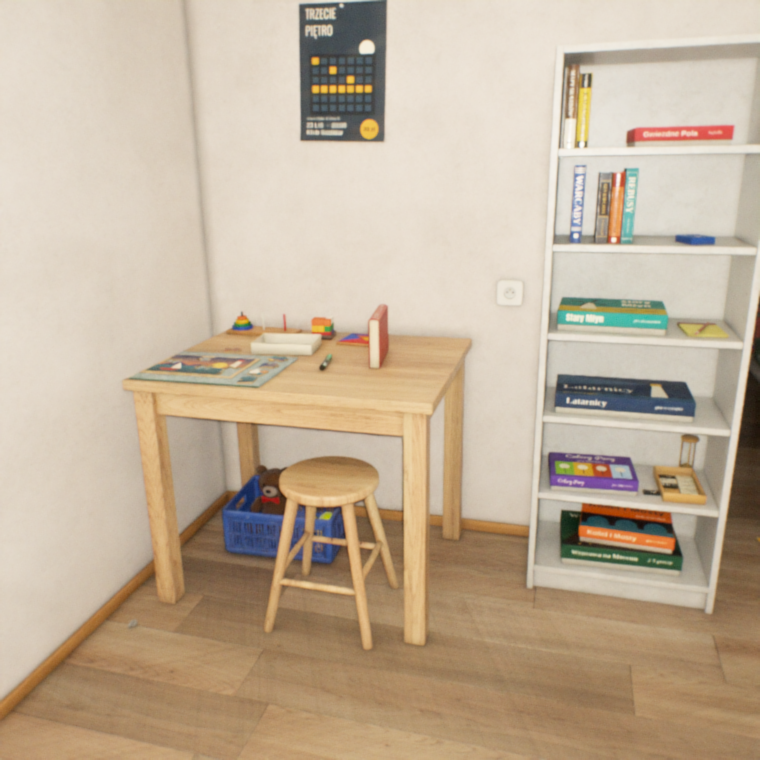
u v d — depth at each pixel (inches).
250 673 74.24
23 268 68.06
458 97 86.33
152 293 89.29
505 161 87.01
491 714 68.23
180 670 74.85
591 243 76.30
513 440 97.32
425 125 88.34
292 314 100.84
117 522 85.31
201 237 100.09
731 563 93.09
